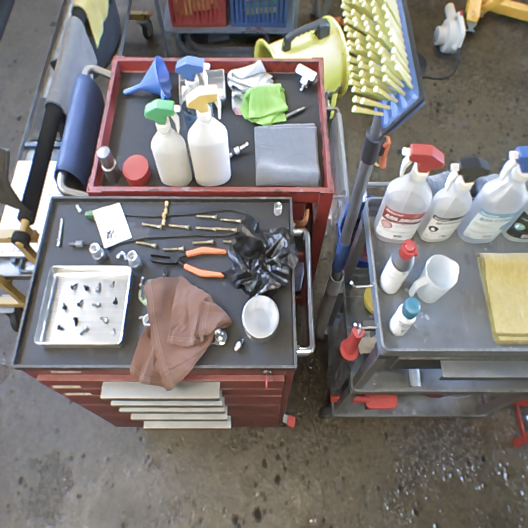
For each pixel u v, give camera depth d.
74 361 0.967
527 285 1.019
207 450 1.688
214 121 1.038
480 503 1.619
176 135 1.067
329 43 2.061
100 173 1.194
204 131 1.029
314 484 1.641
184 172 1.143
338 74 2.114
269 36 2.638
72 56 1.580
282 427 1.723
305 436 1.710
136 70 1.363
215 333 0.951
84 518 1.591
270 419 1.438
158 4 2.208
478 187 1.099
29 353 0.974
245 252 1.056
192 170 1.211
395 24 0.622
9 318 1.800
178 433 1.712
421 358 0.976
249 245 1.040
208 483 1.640
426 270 1.047
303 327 1.891
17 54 2.564
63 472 1.653
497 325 0.978
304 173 1.173
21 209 1.272
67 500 1.615
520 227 1.031
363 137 2.324
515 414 1.748
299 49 2.032
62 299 1.023
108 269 1.039
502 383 1.293
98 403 1.225
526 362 0.983
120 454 1.680
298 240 1.489
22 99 2.420
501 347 0.971
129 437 1.705
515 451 1.693
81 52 1.654
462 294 1.022
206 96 0.957
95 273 1.049
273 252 1.055
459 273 1.045
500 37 2.646
